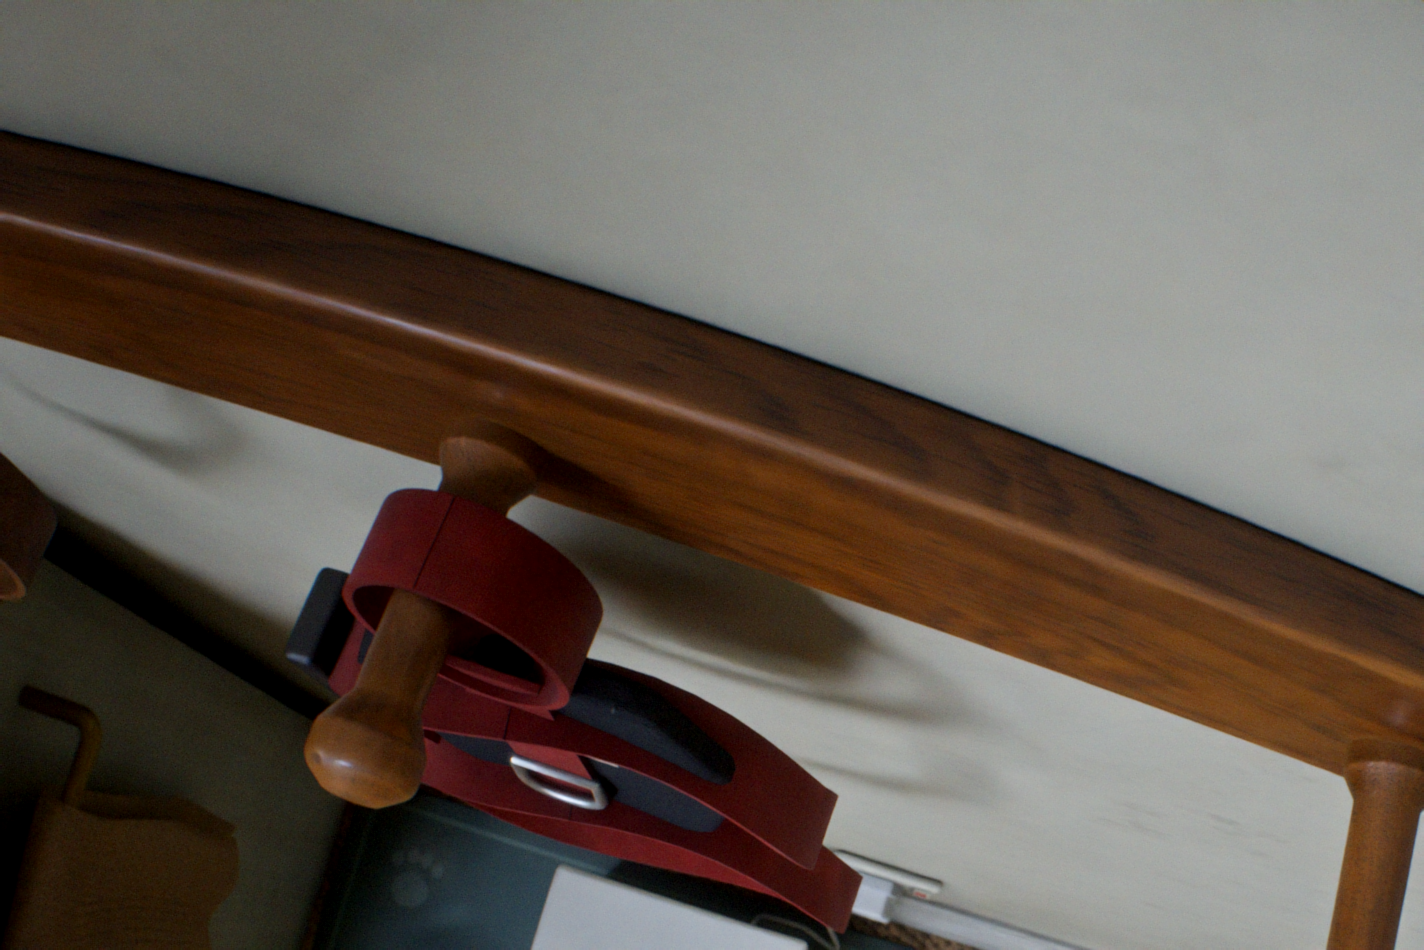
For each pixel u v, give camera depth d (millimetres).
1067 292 181
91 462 436
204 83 167
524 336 210
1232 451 215
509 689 301
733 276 200
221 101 172
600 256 203
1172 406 205
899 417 225
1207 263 164
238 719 915
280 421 333
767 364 220
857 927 1384
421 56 154
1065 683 385
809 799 386
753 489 243
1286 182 143
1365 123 128
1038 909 1038
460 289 208
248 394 259
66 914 601
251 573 579
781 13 134
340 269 203
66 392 351
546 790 403
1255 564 238
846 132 155
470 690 315
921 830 786
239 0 145
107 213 193
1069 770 501
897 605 292
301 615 353
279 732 1012
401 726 230
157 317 223
